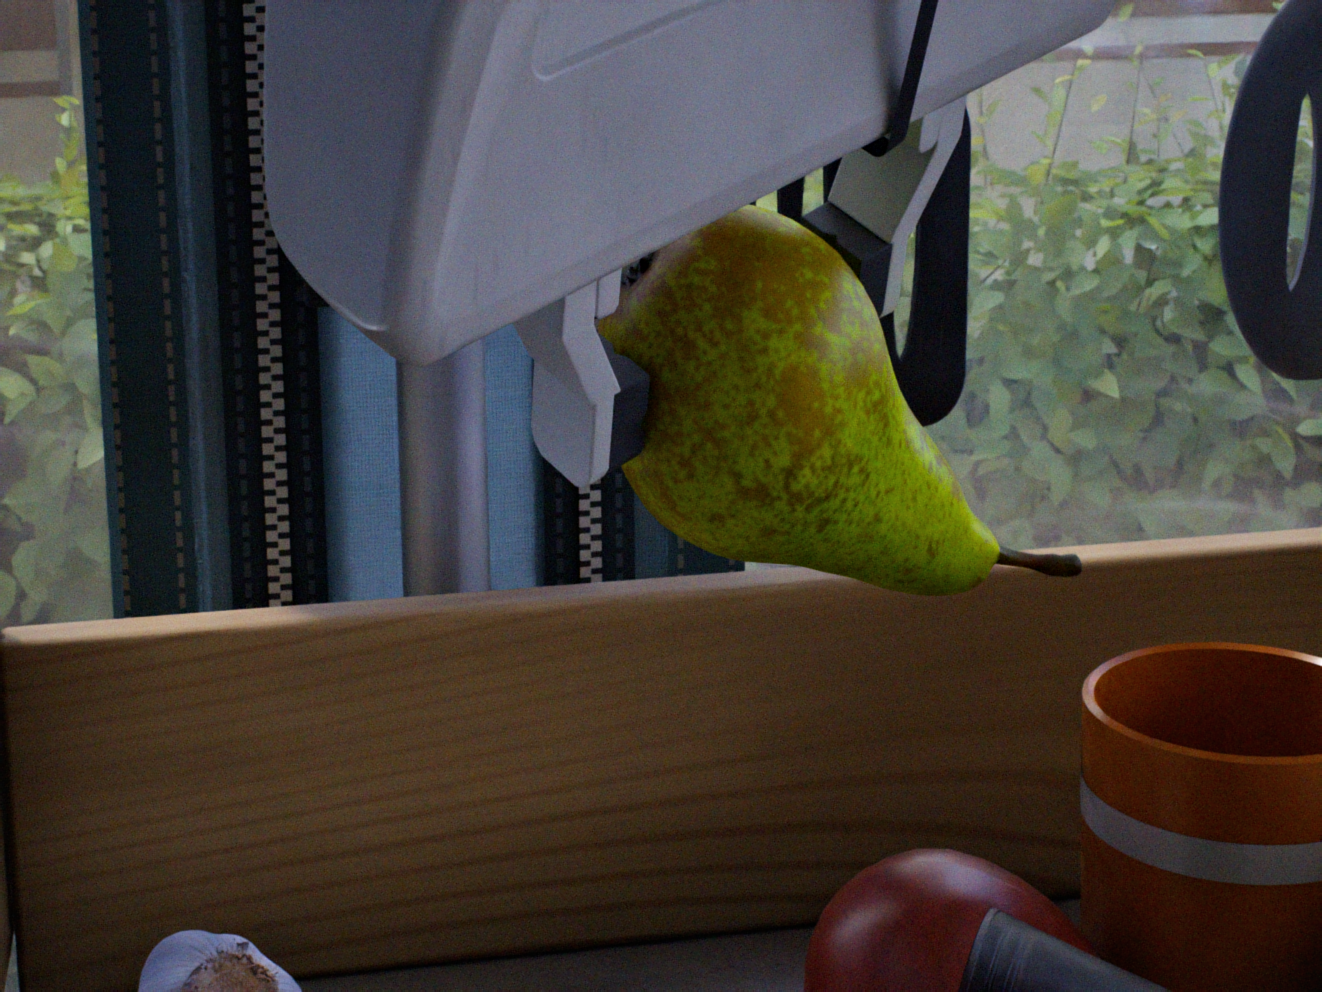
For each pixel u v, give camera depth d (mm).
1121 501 3038
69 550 2772
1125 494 3061
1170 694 621
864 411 445
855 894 569
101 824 636
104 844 637
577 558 733
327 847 650
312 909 653
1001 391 2964
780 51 404
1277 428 3059
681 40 384
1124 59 5929
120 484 702
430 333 369
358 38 351
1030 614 678
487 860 660
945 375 626
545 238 380
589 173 381
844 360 440
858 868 684
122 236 686
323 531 712
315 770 645
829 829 679
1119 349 3269
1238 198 640
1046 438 3314
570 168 378
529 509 728
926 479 468
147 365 695
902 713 676
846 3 412
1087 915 591
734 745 668
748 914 680
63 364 2815
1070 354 3012
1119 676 611
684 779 667
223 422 703
